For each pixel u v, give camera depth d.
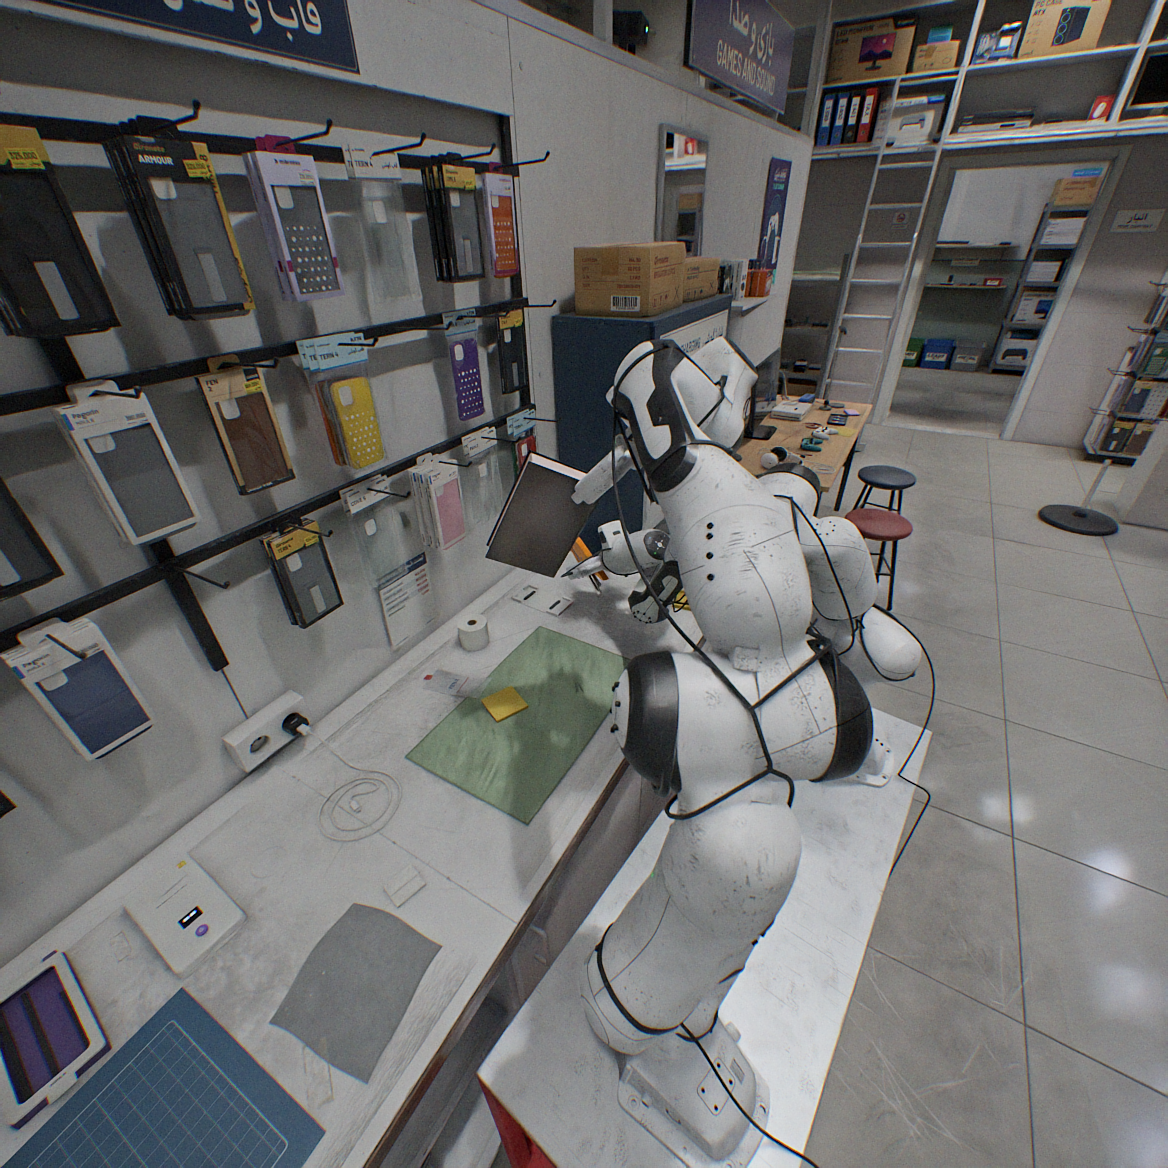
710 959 0.493
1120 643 2.651
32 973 0.768
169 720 0.914
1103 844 1.813
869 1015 1.441
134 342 0.742
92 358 0.709
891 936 1.598
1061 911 1.643
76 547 0.746
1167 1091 1.302
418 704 1.211
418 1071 0.683
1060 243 6.274
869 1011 1.448
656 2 4.802
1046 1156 1.218
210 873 0.902
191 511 0.790
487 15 1.086
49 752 0.781
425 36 0.951
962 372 7.260
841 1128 1.264
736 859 0.411
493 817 0.974
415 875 0.883
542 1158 1.080
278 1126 0.642
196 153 0.667
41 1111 0.660
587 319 1.460
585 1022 0.838
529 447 1.471
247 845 0.941
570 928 1.138
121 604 0.810
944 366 7.373
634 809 1.340
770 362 2.920
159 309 0.756
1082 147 3.981
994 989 1.482
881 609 1.049
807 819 1.111
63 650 0.701
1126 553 3.341
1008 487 4.186
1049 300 6.582
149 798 0.920
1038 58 3.708
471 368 1.232
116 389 0.683
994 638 2.706
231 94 0.762
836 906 0.969
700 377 0.650
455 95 1.033
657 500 0.581
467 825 0.962
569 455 1.707
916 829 1.874
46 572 0.667
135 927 0.834
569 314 1.522
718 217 2.345
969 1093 1.308
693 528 0.494
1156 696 2.357
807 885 1.001
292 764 1.083
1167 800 1.941
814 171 4.812
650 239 1.887
